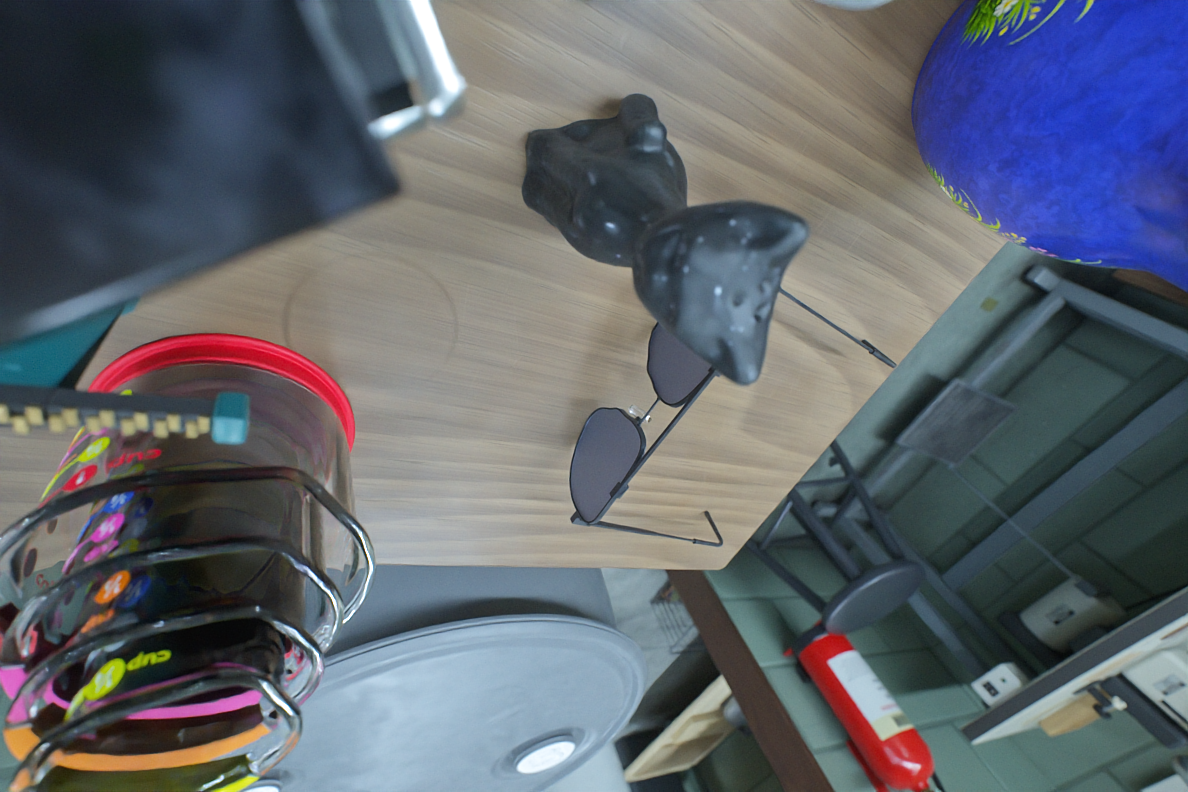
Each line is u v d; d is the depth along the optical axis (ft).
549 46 0.567
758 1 0.607
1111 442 5.310
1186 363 5.362
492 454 0.900
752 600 5.884
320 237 0.609
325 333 0.680
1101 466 5.341
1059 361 6.114
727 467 1.141
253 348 0.653
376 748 1.617
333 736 1.491
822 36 0.654
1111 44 0.505
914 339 1.079
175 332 0.622
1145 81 0.490
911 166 0.815
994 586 6.300
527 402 0.856
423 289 0.686
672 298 0.412
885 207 0.847
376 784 1.769
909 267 0.948
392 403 0.776
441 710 1.604
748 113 0.682
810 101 0.699
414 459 0.852
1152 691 4.422
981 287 5.081
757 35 0.628
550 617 1.523
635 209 0.486
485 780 2.066
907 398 5.844
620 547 1.196
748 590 6.000
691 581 5.864
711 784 9.143
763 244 0.375
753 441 1.115
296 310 0.651
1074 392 5.973
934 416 5.529
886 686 5.755
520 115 0.599
